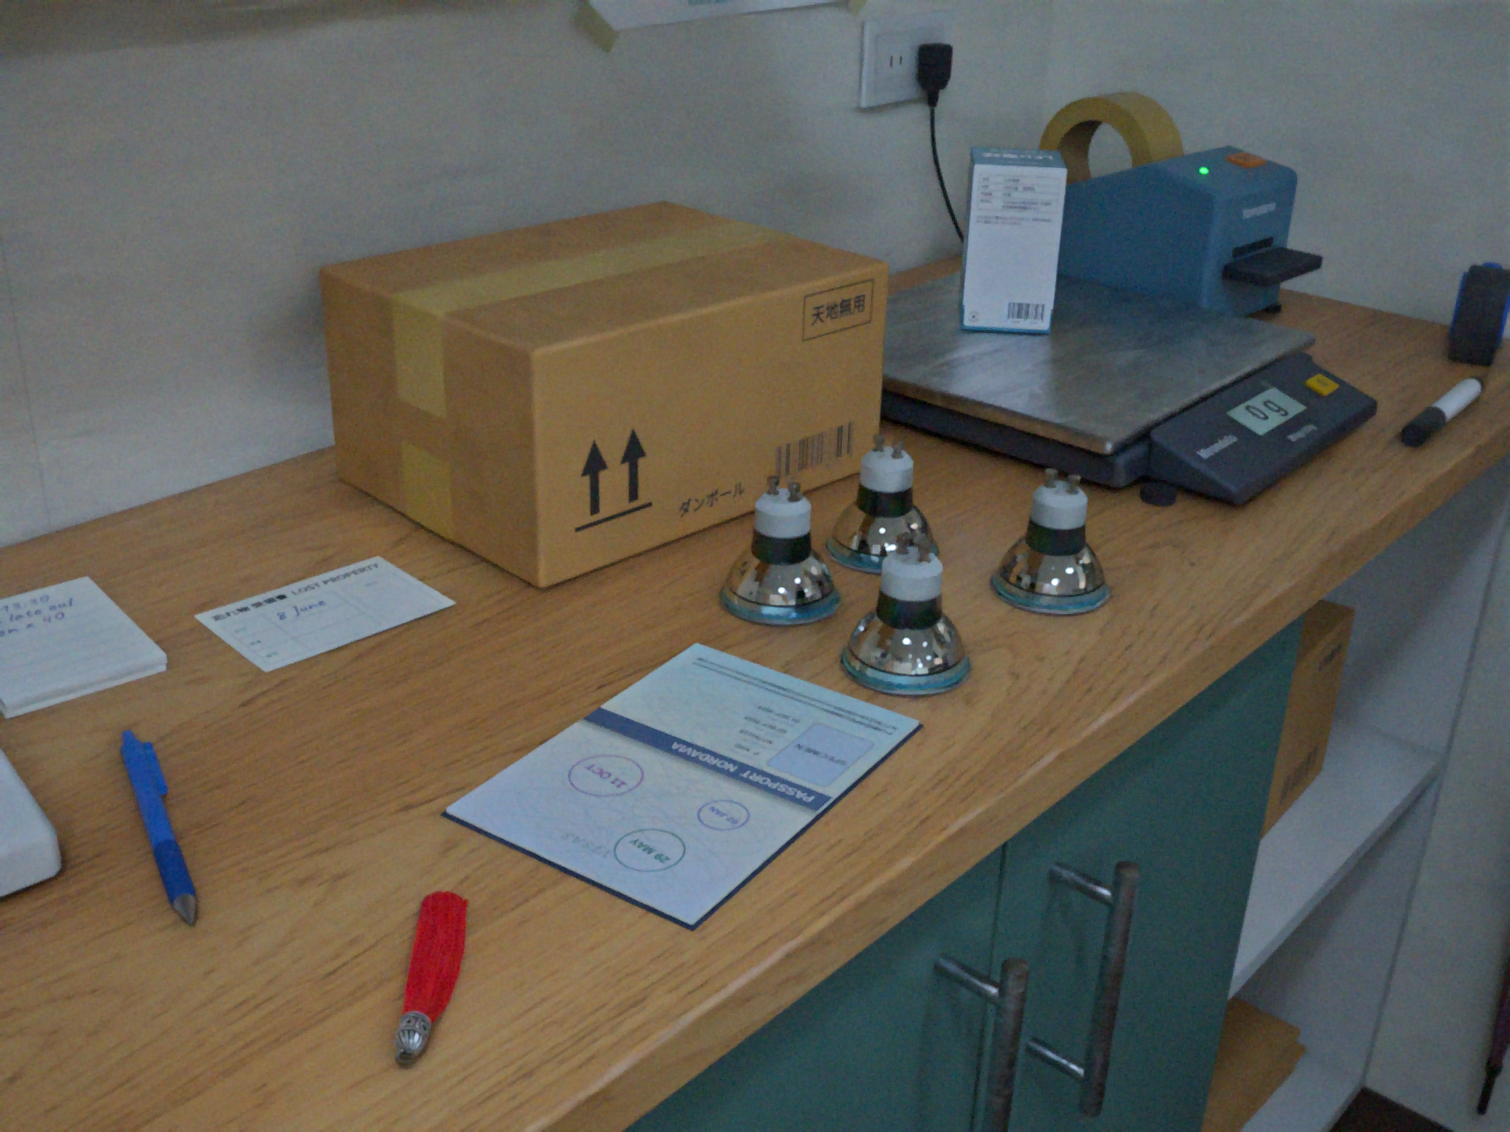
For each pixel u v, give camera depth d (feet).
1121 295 3.952
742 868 2.000
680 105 3.786
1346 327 4.215
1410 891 4.810
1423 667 4.558
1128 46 4.723
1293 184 4.194
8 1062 1.668
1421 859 4.789
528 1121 1.619
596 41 3.530
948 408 3.315
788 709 2.352
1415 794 4.473
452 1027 1.741
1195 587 2.776
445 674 2.437
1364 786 4.437
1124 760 2.604
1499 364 3.968
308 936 1.872
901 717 2.340
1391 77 4.242
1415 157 4.265
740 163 4.006
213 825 2.066
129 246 2.854
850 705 2.367
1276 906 3.939
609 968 1.837
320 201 3.126
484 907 1.931
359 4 3.055
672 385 2.749
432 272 2.900
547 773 2.182
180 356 2.999
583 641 2.543
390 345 2.816
